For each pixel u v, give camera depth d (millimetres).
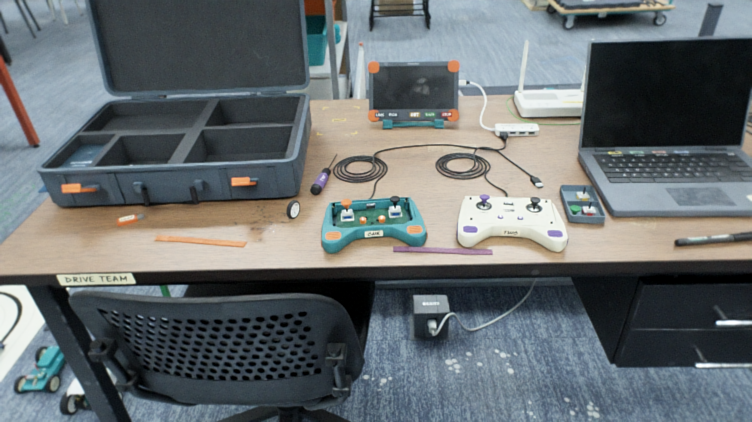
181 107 1220
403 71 1242
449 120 1245
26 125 2795
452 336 1667
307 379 896
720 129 1067
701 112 1060
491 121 1266
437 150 1151
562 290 1827
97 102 3400
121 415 1146
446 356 1602
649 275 902
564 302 1779
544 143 1162
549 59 3836
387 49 4161
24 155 2805
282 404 962
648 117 1067
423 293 1834
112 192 974
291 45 1212
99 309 781
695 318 942
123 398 1516
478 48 4107
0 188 2525
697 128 1069
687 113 1061
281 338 803
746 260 820
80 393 1536
